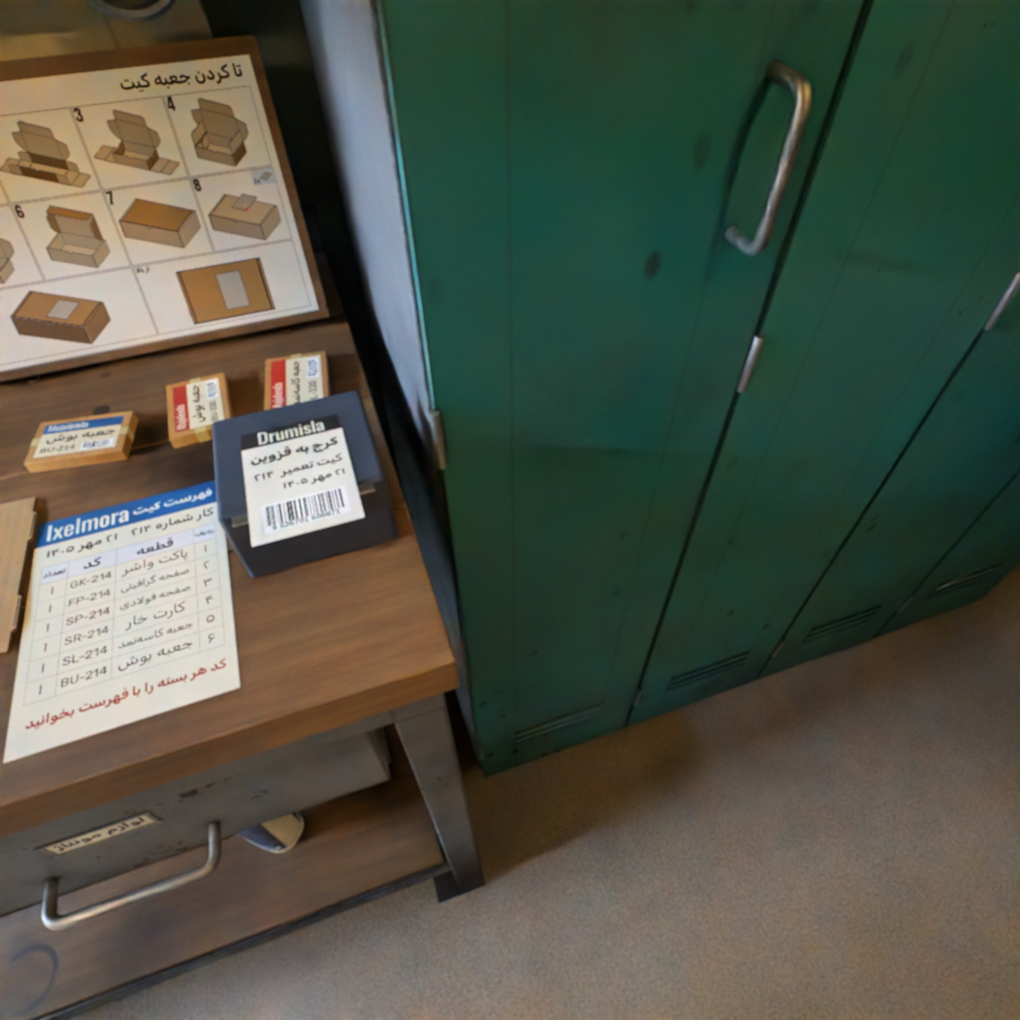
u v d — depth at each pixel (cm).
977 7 39.6
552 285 44.1
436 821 75.4
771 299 52.1
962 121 45.4
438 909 110.6
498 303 43.7
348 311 91.4
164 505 54.8
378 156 40.9
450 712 133.4
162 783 43.9
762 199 44.6
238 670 44.8
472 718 99.0
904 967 104.4
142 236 64.3
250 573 49.2
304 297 70.9
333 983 104.1
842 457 74.6
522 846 116.8
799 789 122.5
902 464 80.9
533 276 43.1
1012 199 52.8
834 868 113.8
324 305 71.9
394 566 50.4
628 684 105.9
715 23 35.2
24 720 42.6
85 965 88.0
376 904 111.2
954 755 126.3
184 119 61.6
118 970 87.6
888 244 51.9
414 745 56.6
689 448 63.3
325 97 64.3
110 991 87.2
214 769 47.4
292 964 105.8
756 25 36.0
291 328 71.8
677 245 45.1
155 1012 101.9
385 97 34.0
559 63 34.1
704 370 55.6
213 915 91.6
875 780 123.4
